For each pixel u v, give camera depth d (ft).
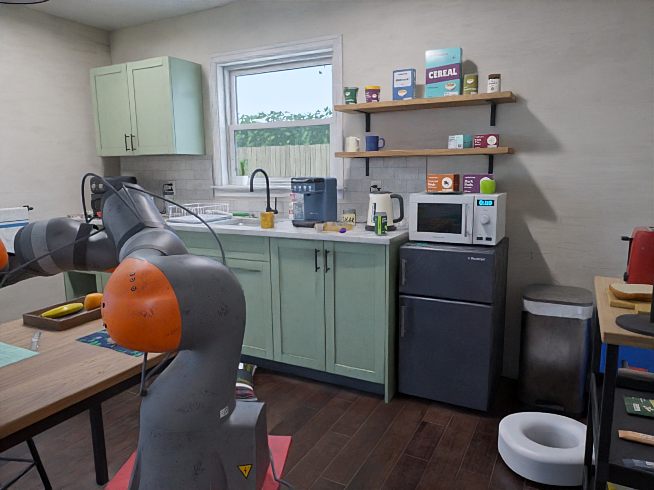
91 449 7.030
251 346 9.605
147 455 2.650
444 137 9.134
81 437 7.349
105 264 3.737
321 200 9.473
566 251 8.428
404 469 6.467
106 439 7.286
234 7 10.938
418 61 9.150
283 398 8.506
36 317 5.046
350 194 10.220
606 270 8.178
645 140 7.640
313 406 8.207
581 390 7.624
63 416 3.611
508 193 8.740
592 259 8.253
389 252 7.871
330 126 10.508
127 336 2.432
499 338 8.420
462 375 7.787
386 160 9.720
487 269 7.340
